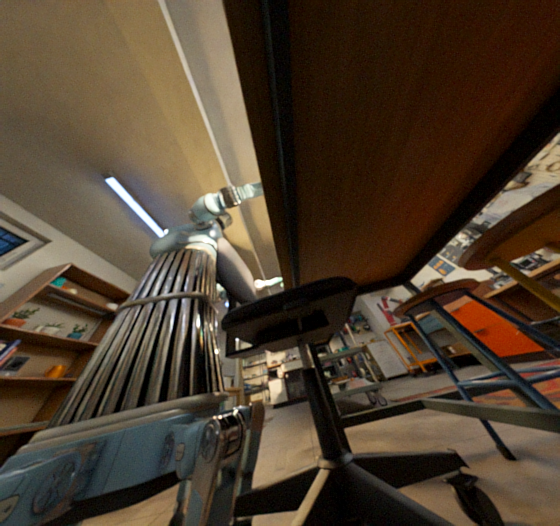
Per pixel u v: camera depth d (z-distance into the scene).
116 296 2.086
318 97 0.291
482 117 0.368
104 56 1.005
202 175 1.439
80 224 1.756
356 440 0.747
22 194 1.458
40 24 0.892
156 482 0.251
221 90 1.204
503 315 0.478
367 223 0.563
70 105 1.125
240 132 1.412
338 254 0.672
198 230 0.842
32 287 1.358
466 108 0.348
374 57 0.266
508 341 1.703
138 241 2.051
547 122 0.375
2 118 1.113
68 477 0.219
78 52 0.978
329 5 0.221
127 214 1.768
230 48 1.069
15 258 1.471
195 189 1.702
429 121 0.354
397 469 0.297
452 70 0.297
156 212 1.811
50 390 1.409
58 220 1.683
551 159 1.523
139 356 0.400
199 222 0.809
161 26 0.859
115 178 1.464
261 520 0.404
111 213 1.729
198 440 0.243
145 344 0.422
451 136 0.388
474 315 1.951
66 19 0.895
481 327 1.911
